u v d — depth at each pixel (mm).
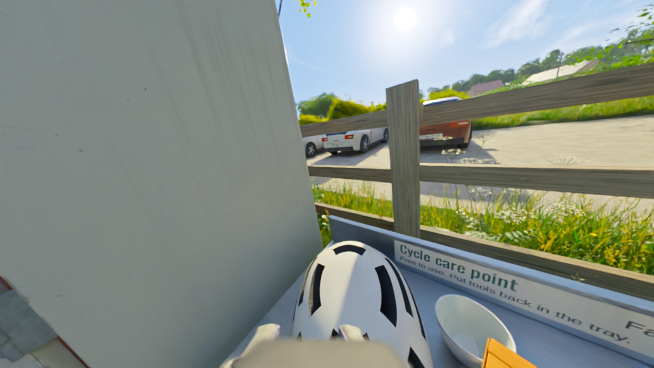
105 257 203
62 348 191
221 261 312
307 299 230
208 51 277
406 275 345
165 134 240
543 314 235
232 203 322
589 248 920
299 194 470
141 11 216
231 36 304
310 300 230
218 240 305
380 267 254
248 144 341
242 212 339
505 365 137
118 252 211
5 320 159
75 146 183
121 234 212
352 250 301
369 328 183
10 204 157
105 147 199
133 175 218
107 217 203
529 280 232
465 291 294
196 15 262
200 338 291
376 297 209
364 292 215
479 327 223
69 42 177
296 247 472
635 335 188
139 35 215
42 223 170
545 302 229
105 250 203
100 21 191
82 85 184
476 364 182
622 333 194
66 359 192
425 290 310
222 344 322
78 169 185
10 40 153
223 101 299
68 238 182
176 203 255
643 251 612
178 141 252
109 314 208
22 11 157
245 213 344
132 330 225
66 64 176
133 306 224
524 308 246
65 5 174
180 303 265
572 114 5576
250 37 333
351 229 426
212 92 285
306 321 208
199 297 286
